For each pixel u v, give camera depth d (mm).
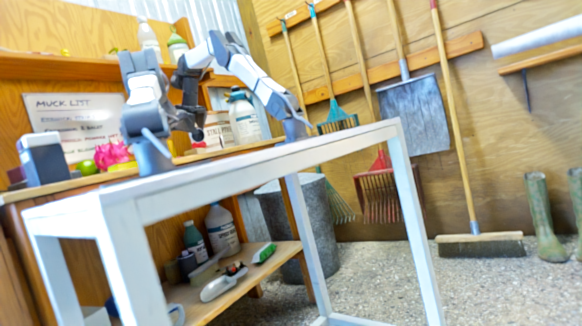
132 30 1579
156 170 604
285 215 1842
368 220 2144
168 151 632
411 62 1880
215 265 1447
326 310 1252
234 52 1007
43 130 1209
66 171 800
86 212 384
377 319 1394
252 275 1313
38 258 658
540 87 1636
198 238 1559
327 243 1915
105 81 1428
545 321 1135
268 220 1928
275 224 1889
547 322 1128
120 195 362
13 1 1202
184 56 1171
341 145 697
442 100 1774
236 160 485
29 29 1230
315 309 1603
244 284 1242
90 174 1065
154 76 817
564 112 1607
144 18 1496
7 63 1029
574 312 1140
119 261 353
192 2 2203
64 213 468
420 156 2016
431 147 1877
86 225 396
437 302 956
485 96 1769
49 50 1273
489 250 1650
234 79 2352
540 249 1546
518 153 1743
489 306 1292
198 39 2183
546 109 1642
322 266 1894
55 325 729
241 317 1713
